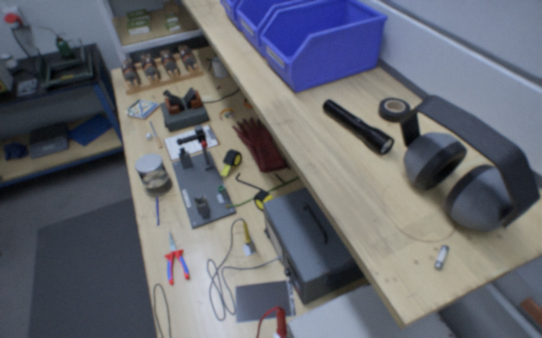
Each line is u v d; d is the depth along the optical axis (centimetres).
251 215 120.8
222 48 89.4
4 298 193.2
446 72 61.8
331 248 91.6
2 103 190.0
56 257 209.5
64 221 228.6
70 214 232.9
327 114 67.4
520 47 48.2
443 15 58.4
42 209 237.4
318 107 69.1
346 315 73.8
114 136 250.3
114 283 195.4
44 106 255.7
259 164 136.2
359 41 71.0
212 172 134.6
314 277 86.2
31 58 204.9
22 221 230.9
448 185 53.2
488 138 35.8
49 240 218.6
